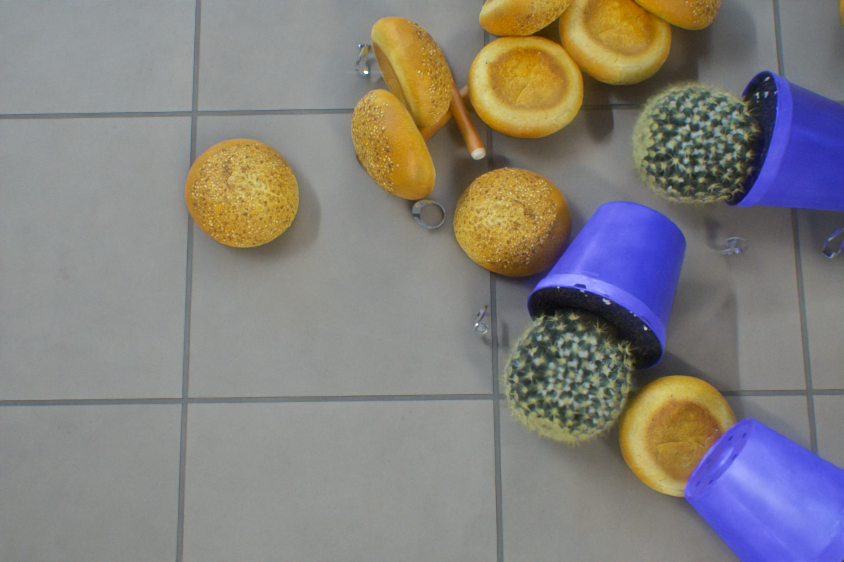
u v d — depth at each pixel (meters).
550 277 0.799
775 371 0.849
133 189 0.888
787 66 0.903
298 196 0.872
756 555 0.752
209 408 0.849
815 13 0.912
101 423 0.848
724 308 0.860
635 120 0.894
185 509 0.833
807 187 0.820
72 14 0.921
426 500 0.832
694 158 0.813
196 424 0.847
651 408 0.797
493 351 0.856
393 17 0.852
